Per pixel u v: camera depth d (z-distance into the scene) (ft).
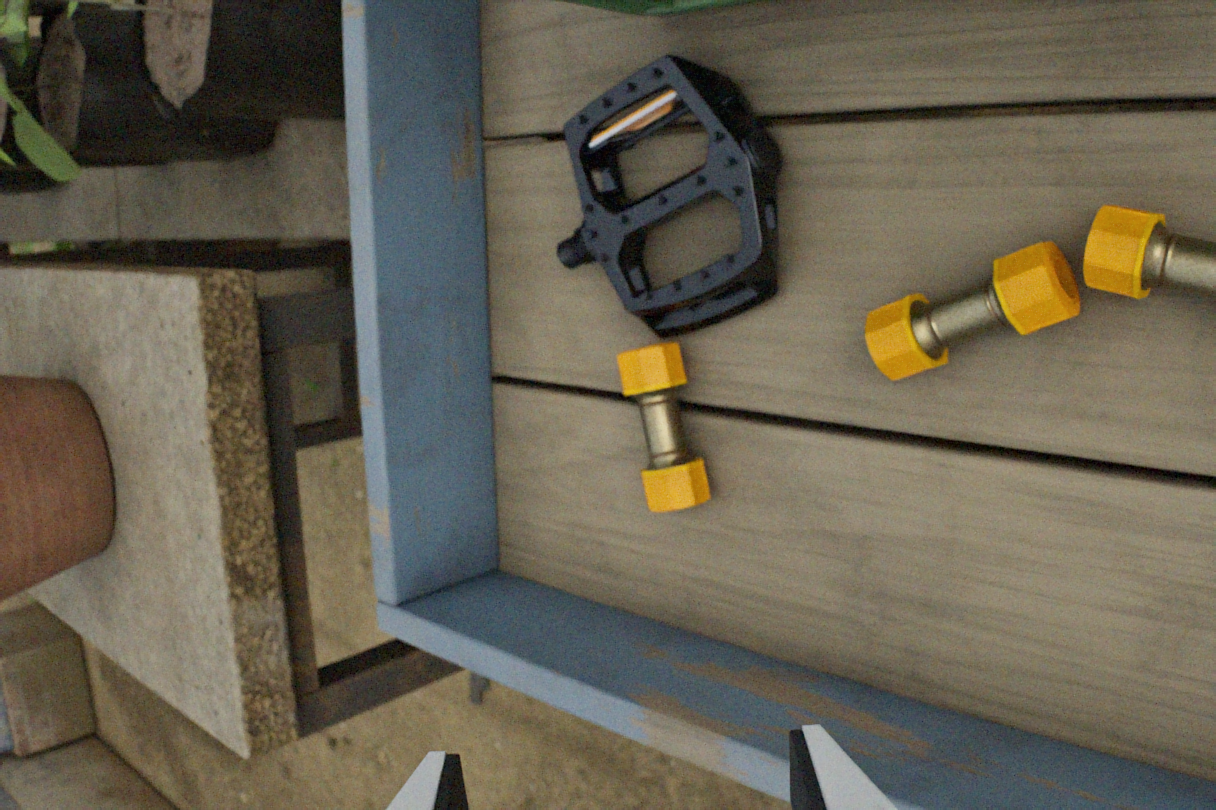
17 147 3.031
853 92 1.273
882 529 1.341
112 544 2.146
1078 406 1.145
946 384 1.253
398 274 1.629
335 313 2.015
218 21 1.994
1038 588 1.206
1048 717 1.217
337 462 6.780
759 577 1.487
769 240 1.320
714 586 1.546
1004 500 1.221
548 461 1.747
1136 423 1.103
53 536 1.961
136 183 3.713
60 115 2.642
